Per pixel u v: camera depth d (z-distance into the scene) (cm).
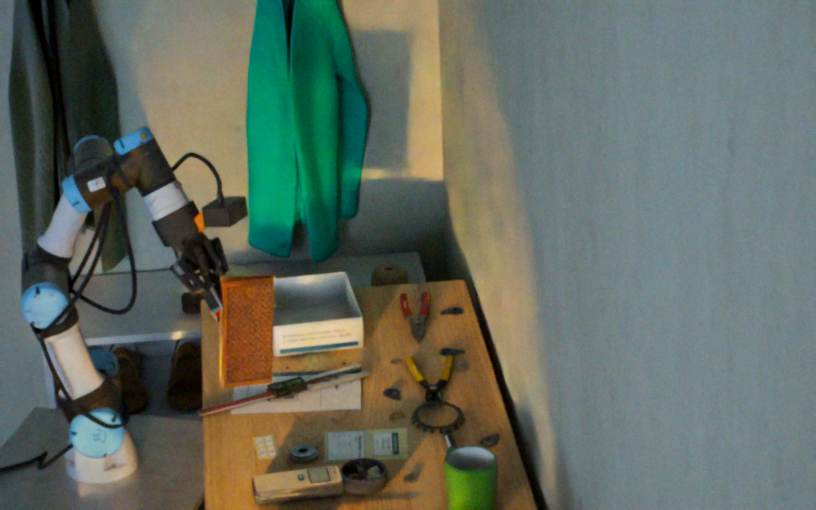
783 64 151.5
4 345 416.7
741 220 167.8
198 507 328.4
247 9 392.3
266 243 406.9
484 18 325.9
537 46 272.0
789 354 155.9
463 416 320.6
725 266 174.6
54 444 347.0
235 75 397.7
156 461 340.2
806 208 148.2
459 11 360.3
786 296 155.5
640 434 219.2
